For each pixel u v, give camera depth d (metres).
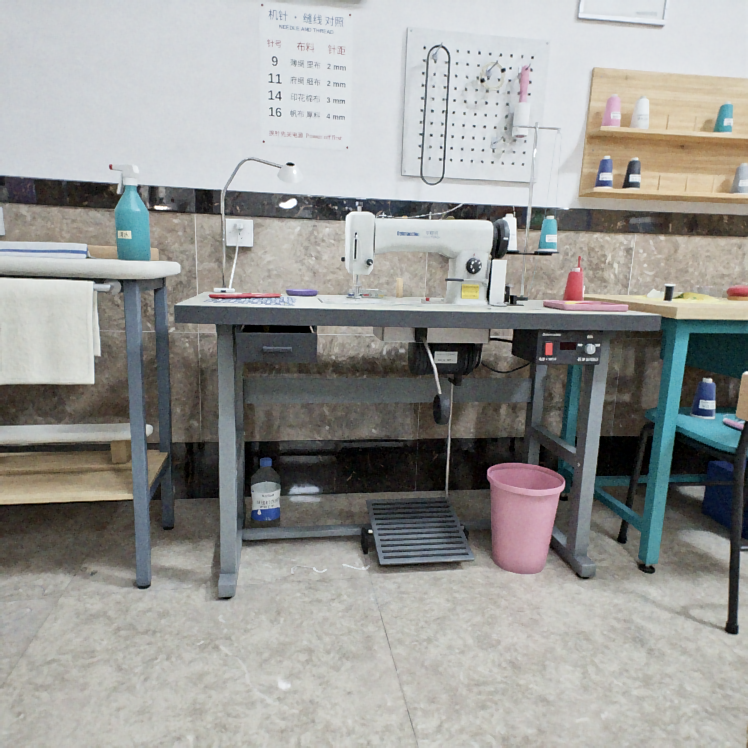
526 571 1.670
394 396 1.888
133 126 1.866
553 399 2.266
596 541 1.893
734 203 2.245
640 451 1.807
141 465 1.471
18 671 1.235
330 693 1.191
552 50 2.026
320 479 2.173
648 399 2.331
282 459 2.134
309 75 1.917
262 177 1.955
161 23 1.824
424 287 2.097
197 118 1.890
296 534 1.773
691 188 2.191
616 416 2.324
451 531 1.759
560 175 2.116
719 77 2.124
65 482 1.551
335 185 1.998
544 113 2.063
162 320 1.735
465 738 1.094
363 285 2.060
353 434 2.164
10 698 1.163
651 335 2.278
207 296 1.610
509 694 1.208
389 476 2.215
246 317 1.330
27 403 1.960
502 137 1.965
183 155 1.905
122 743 1.062
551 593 1.582
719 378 2.363
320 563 1.690
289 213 1.963
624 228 2.163
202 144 1.907
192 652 1.300
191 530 1.869
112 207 1.875
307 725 1.110
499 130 2.034
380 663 1.283
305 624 1.408
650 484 1.677
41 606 1.456
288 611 1.458
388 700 1.178
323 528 1.800
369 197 2.024
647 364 2.300
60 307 1.292
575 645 1.371
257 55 1.882
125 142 1.871
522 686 1.232
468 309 1.471
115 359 1.977
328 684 1.215
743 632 1.455
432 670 1.267
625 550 1.842
